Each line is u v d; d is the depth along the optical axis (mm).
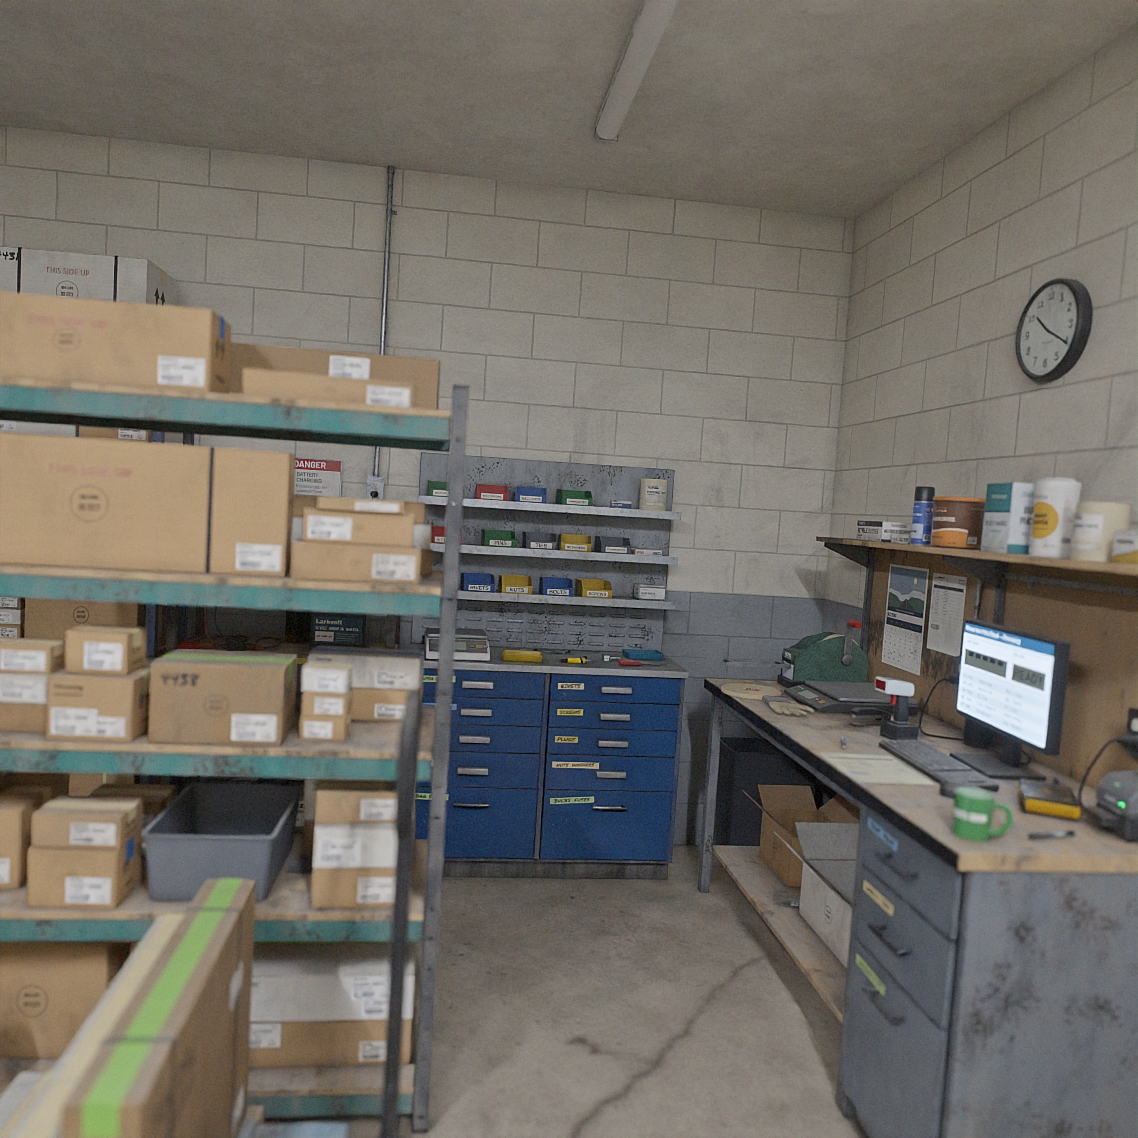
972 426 3160
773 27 2621
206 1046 1674
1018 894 1917
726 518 4226
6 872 2185
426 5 2621
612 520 4140
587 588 4128
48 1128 1347
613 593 4165
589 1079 2492
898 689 2843
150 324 2042
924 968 2022
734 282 4150
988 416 3069
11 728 2127
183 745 2107
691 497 4198
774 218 4152
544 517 4100
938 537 2889
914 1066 2041
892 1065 2136
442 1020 2731
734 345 4171
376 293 3958
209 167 3836
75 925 2100
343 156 3828
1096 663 2467
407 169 3932
